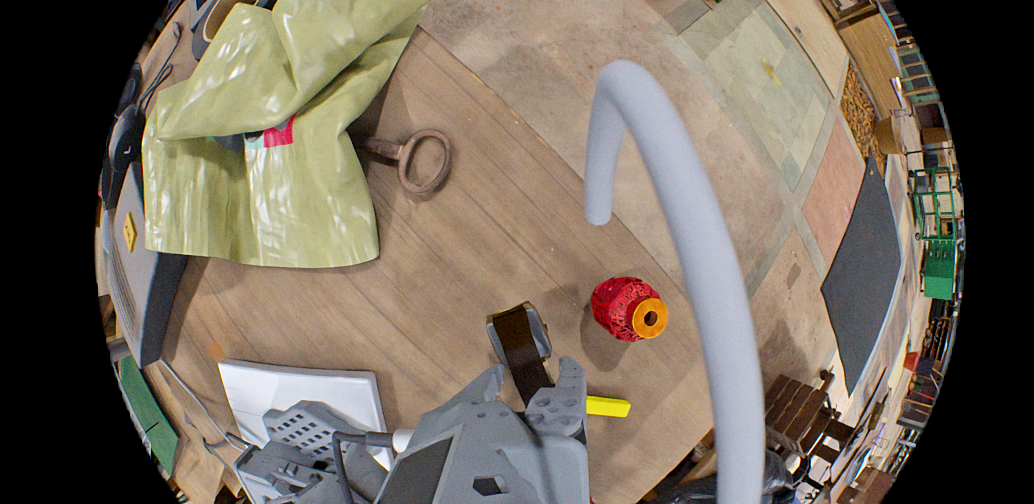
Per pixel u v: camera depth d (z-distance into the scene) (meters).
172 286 0.172
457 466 0.072
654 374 0.261
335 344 0.219
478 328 0.237
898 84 1.269
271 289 0.209
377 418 0.208
